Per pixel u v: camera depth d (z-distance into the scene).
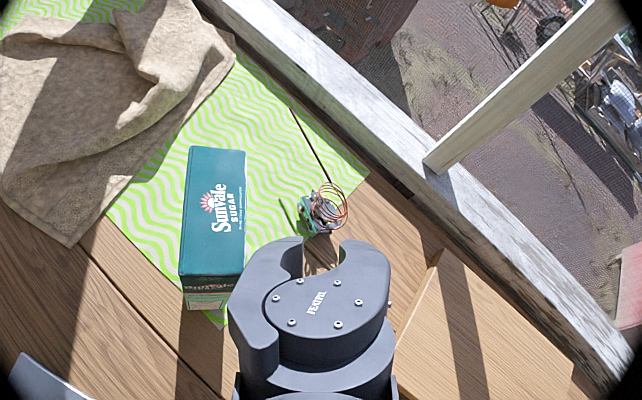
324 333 0.107
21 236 0.292
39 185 0.316
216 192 0.200
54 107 0.360
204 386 0.293
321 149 0.476
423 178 0.468
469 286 0.428
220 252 0.185
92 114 0.374
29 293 0.273
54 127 0.349
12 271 0.274
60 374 0.253
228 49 0.501
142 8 0.483
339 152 0.485
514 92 0.339
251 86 0.487
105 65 0.412
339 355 0.109
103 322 0.287
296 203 0.419
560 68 0.294
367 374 0.105
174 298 0.320
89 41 0.404
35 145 0.332
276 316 0.116
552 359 0.419
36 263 0.287
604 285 1.924
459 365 0.369
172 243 0.344
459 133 0.414
